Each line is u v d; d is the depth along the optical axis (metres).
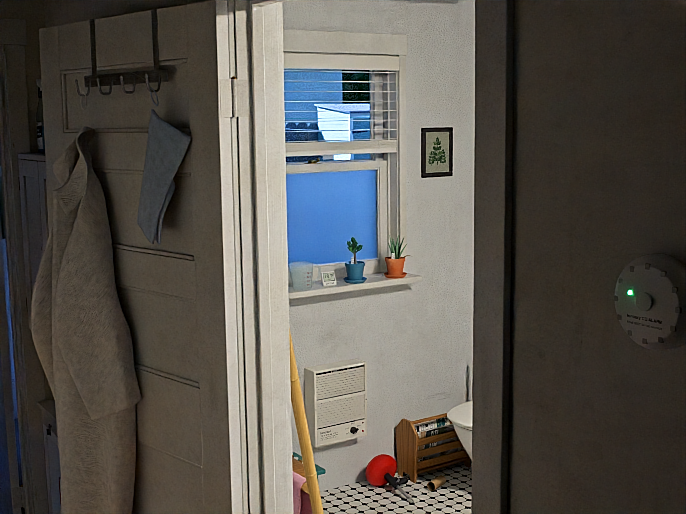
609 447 1.374
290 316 4.241
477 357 1.579
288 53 4.049
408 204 4.533
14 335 3.617
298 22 4.089
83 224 2.555
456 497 4.354
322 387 4.280
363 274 4.521
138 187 2.518
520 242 1.492
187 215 2.375
